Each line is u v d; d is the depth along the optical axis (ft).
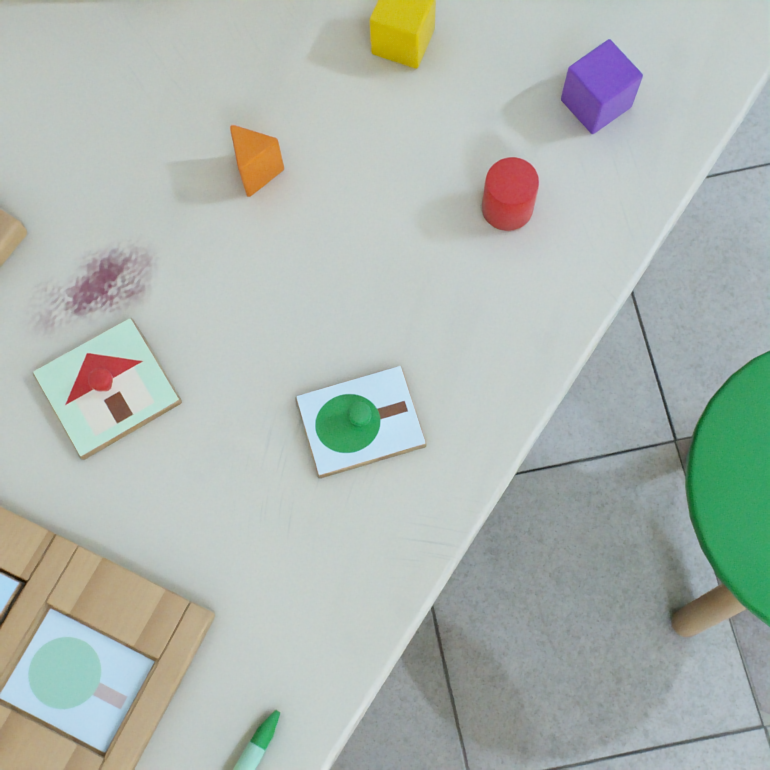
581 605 3.843
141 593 2.209
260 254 2.459
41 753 2.127
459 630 3.825
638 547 3.897
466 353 2.384
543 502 3.949
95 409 2.336
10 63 2.606
